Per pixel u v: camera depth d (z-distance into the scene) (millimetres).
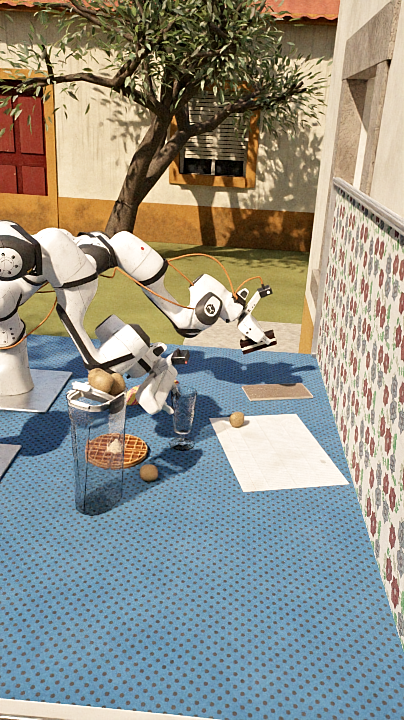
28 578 1275
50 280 1463
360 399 1651
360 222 1827
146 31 5903
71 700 1021
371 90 3321
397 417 1286
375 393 1490
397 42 2179
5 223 1435
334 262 2253
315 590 1283
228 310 1999
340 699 1048
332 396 2090
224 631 1169
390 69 2257
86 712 1018
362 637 1174
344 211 2120
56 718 1050
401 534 1205
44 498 1536
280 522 1491
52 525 1439
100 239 1872
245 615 1209
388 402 1365
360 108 3356
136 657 1105
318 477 1687
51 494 1553
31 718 1048
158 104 6968
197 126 7859
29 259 1369
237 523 1479
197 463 1724
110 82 6592
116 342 1581
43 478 1619
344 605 1248
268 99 7650
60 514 1479
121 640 1138
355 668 1108
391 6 2241
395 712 1032
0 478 1606
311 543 1423
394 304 1374
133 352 1587
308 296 4508
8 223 1440
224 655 1118
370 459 1494
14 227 1411
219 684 1062
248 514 1514
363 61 2761
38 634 1143
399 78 2096
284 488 1628
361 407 1632
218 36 6305
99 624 1171
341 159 3455
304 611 1227
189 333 2017
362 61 2790
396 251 1391
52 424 1897
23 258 1355
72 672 1071
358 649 1147
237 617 1203
